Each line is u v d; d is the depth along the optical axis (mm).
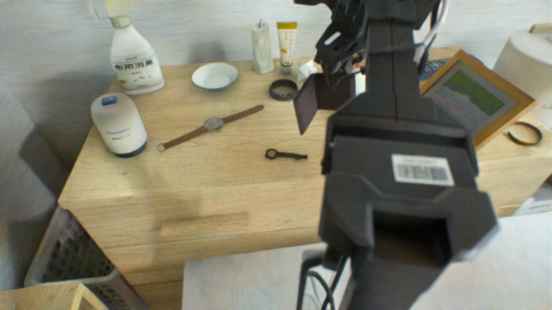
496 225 171
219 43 842
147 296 847
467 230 169
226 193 574
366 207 181
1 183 814
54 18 755
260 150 622
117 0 626
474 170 207
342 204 182
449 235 171
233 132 660
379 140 223
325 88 579
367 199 184
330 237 208
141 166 597
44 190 973
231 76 784
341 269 340
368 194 187
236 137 649
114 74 871
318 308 368
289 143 634
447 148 216
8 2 722
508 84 574
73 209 566
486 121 587
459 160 209
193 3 766
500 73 812
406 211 181
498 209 726
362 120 233
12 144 862
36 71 841
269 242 718
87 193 554
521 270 611
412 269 179
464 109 623
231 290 594
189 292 592
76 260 1004
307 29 842
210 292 592
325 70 524
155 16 777
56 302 567
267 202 612
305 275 249
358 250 188
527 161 604
